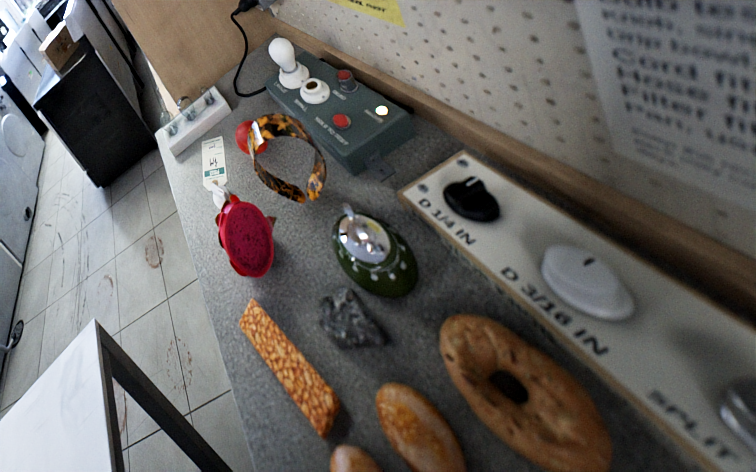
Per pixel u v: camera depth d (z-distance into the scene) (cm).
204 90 88.6
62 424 48.5
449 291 31.8
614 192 26.7
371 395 31.0
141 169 208.1
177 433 61.7
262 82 70.2
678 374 20.9
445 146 39.7
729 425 18.9
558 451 22.2
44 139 381.7
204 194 61.4
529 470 23.5
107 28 267.1
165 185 182.3
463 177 34.7
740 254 21.6
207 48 85.0
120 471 41.5
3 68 369.4
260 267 44.0
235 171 59.8
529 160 31.4
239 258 44.5
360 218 38.1
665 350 21.7
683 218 23.6
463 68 34.3
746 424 18.1
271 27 83.2
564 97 26.5
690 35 18.3
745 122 18.2
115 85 196.4
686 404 20.2
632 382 21.8
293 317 39.3
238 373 39.5
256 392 37.2
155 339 128.2
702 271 23.1
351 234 37.4
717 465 18.6
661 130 21.9
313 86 54.2
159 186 185.3
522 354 25.5
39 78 443.0
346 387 32.5
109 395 48.6
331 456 30.3
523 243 28.9
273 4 73.4
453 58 34.8
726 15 16.8
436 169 36.8
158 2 81.6
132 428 113.2
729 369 20.0
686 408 20.1
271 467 32.6
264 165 56.2
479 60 32.0
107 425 44.1
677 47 19.0
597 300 23.7
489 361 26.8
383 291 34.2
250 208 46.6
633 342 22.6
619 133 24.3
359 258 35.9
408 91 43.8
